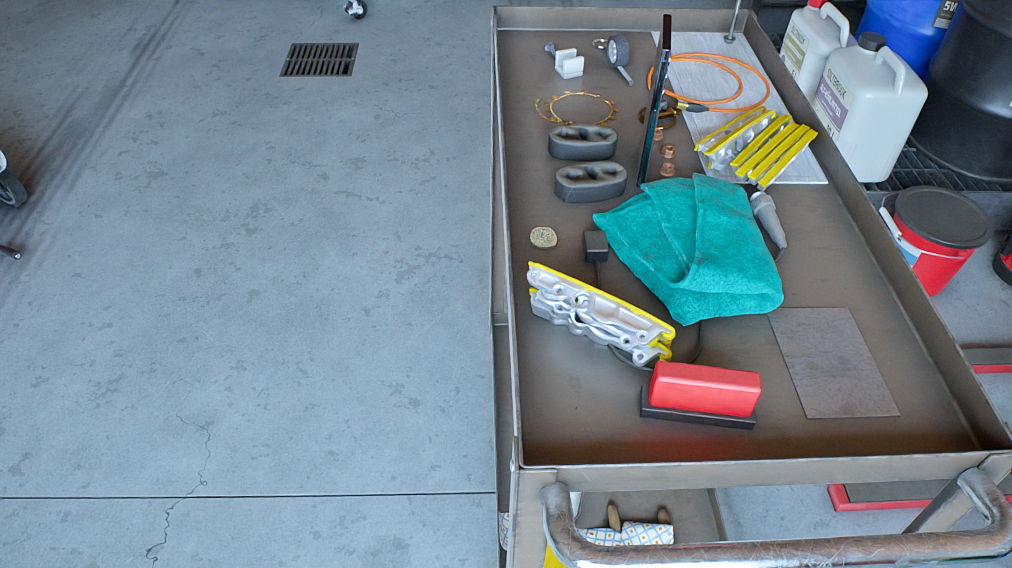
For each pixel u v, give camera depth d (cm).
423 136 220.7
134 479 136.7
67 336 161.4
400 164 210.2
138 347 159.7
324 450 142.5
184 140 216.8
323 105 232.0
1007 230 196.0
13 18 274.0
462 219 193.4
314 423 146.9
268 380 154.3
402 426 147.0
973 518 134.6
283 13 279.0
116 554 126.1
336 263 180.3
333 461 140.8
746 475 51.5
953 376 58.5
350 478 138.3
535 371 59.7
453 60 254.7
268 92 237.1
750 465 50.5
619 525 117.1
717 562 45.6
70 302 168.8
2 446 140.7
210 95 235.2
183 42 261.0
